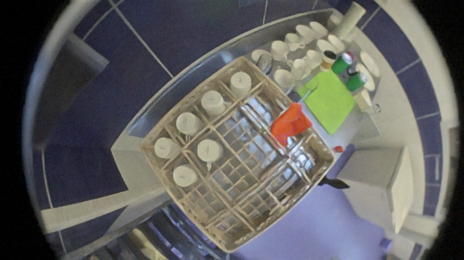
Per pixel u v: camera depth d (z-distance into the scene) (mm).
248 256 1207
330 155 389
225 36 377
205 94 404
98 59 126
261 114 479
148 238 365
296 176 452
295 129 440
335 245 1186
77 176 153
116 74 204
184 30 256
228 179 436
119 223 405
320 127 473
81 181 161
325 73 499
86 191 164
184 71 403
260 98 486
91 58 105
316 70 505
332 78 497
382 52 413
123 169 379
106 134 301
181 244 488
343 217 1244
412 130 438
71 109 124
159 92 393
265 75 391
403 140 582
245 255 1209
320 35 488
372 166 843
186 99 391
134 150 519
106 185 255
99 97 198
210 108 397
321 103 480
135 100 328
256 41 469
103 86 190
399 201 451
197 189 448
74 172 146
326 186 1306
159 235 1229
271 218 369
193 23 252
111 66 174
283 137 439
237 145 466
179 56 329
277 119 414
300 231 1243
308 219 1261
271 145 466
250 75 466
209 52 404
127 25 128
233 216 418
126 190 331
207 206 421
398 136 636
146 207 637
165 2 144
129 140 439
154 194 531
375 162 833
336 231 1220
